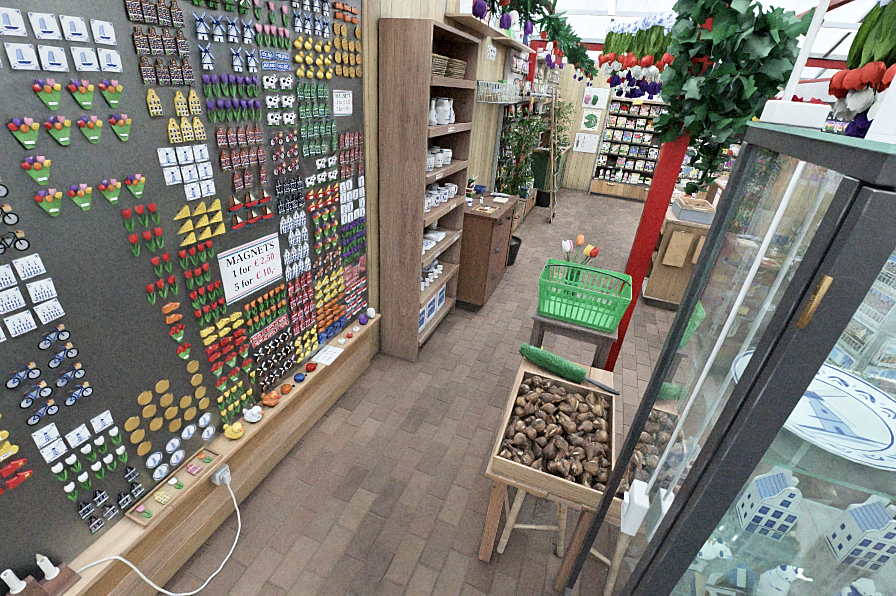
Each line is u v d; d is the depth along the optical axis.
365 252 2.399
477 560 1.687
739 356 0.625
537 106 5.978
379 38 2.021
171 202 1.211
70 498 1.111
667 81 1.803
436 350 3.019
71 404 1.069
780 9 1.529
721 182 4.020
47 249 0.942
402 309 2.707
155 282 1.222
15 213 0.870
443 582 1.600
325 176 1.880
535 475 1.310
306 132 1.678
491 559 1.695
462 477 2.050
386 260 2.587
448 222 3.167
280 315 1.800
